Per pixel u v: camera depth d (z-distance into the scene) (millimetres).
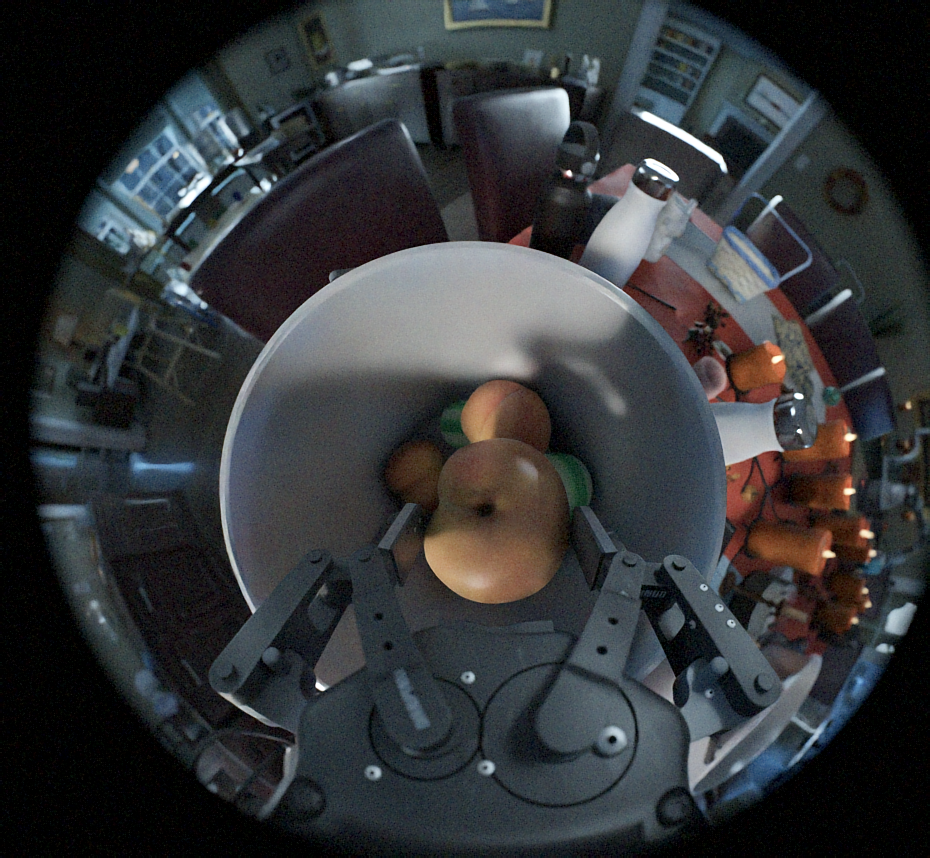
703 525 91
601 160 1264
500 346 189
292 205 176
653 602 60
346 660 88
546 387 221
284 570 102
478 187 385
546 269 105
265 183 1166
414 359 192
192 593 542
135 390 857
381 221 289
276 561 99
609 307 106
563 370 181
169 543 615
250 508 94
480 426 208
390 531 87
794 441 88
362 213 257
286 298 249
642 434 141
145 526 499
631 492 158
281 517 116
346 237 264
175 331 1193
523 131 297
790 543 188
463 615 174
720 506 84
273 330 260
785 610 144
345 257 285
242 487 91
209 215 847
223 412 1078
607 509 185
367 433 218
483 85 760
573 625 131
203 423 1059
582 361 156
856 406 348
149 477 938
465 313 151
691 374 94
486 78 695
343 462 190
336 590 62
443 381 251
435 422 329
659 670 217
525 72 606
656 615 58
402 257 101
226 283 167
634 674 71
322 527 151
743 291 348
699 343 344
